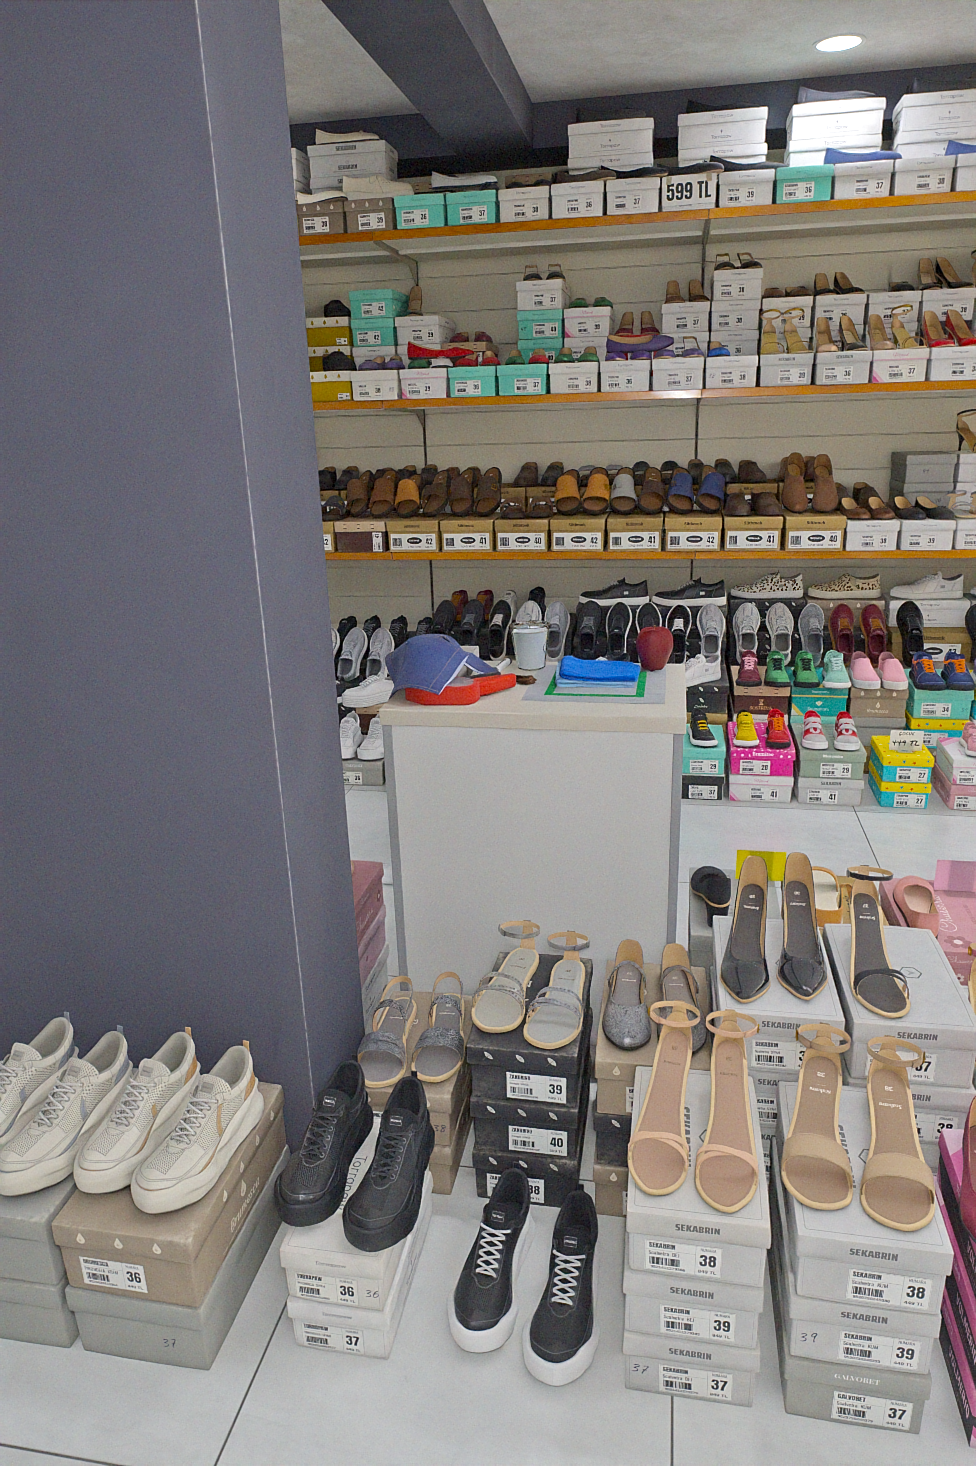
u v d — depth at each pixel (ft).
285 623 4.820
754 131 11.091
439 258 13.511
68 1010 5.551
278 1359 4.712
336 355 12.663
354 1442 4.321
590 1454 4.240
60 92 3.969
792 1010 4.909
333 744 5.567
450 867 6.245
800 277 12.927
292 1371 4.650
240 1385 4.590
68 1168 4.767
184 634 4.653
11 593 4.753
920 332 11.988
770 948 5.475
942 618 12.825
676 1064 4.730
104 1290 4.606
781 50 10.452
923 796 10.734
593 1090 6.497
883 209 11.030
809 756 10.825
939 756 11.161
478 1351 4.643
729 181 10.908
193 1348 4.622
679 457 13.933
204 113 3.895
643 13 9.353
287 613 4.841
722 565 14.308
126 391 4.321
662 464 13.505
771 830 10.364
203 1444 4.332
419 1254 5.235
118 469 4.446
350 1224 4.495
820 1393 4.299
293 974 5.181
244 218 4.233
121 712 4.856
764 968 5.125
